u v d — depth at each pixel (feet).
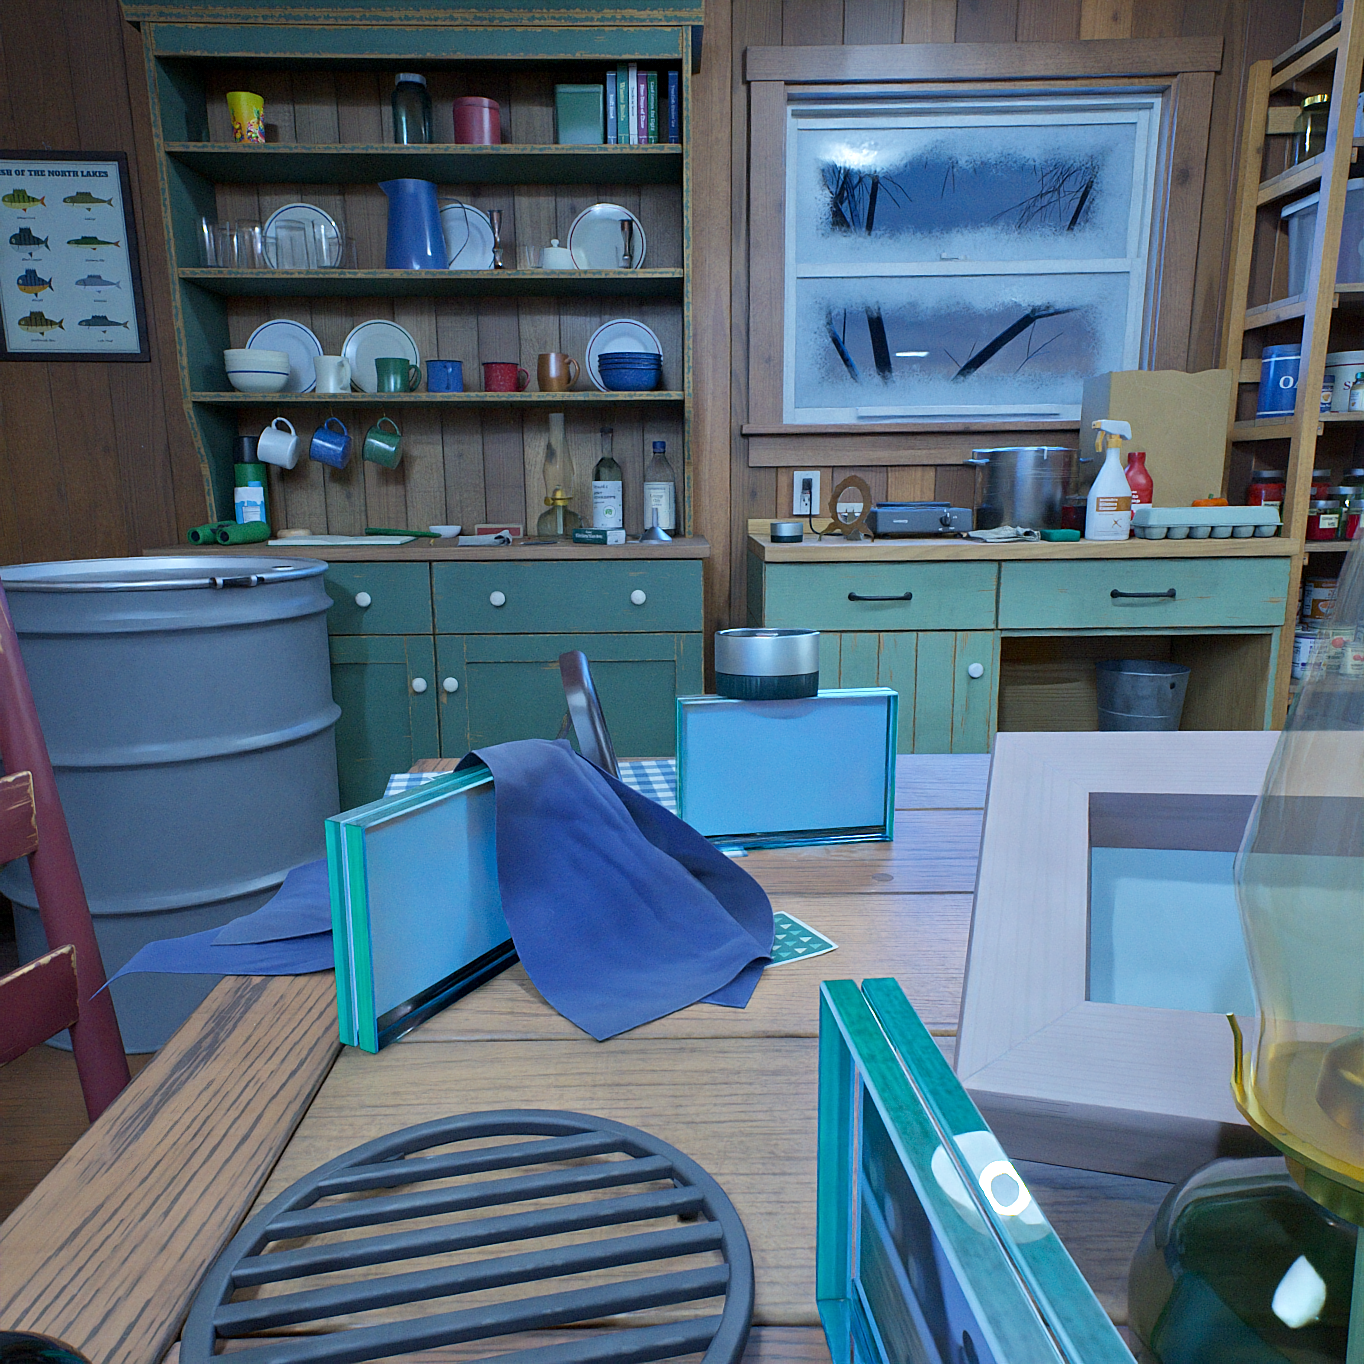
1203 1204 1.364
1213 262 9.350
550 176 8.879
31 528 9.696
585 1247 1.205
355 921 1.689
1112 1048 1.250
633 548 8.139
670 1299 1.146
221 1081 1.651
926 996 1.891
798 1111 1.556
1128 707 8.939
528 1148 1.380
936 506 8.777
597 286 8.811
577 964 1.945
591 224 9.160
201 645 6.272
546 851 2.016
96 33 8.949
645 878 2.059
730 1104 1.574
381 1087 1.629
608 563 8.199
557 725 8.464
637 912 2.048
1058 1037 1.278
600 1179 1.327
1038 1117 1.231
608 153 8.271
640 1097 1.594
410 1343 1.089
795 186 9.504
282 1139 1.509
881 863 2.540
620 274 8.432
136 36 8.954
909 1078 0.963
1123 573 8.115
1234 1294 1.220
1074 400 9.792
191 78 8.746
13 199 9.158
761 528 9.680
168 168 8.301
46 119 9.067
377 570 8.195
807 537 9.056
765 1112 1.554
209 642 6.297
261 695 6.565
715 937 2.065
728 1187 1.394
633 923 2.040
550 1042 1.750
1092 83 9.075
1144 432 8.817
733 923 2.102
